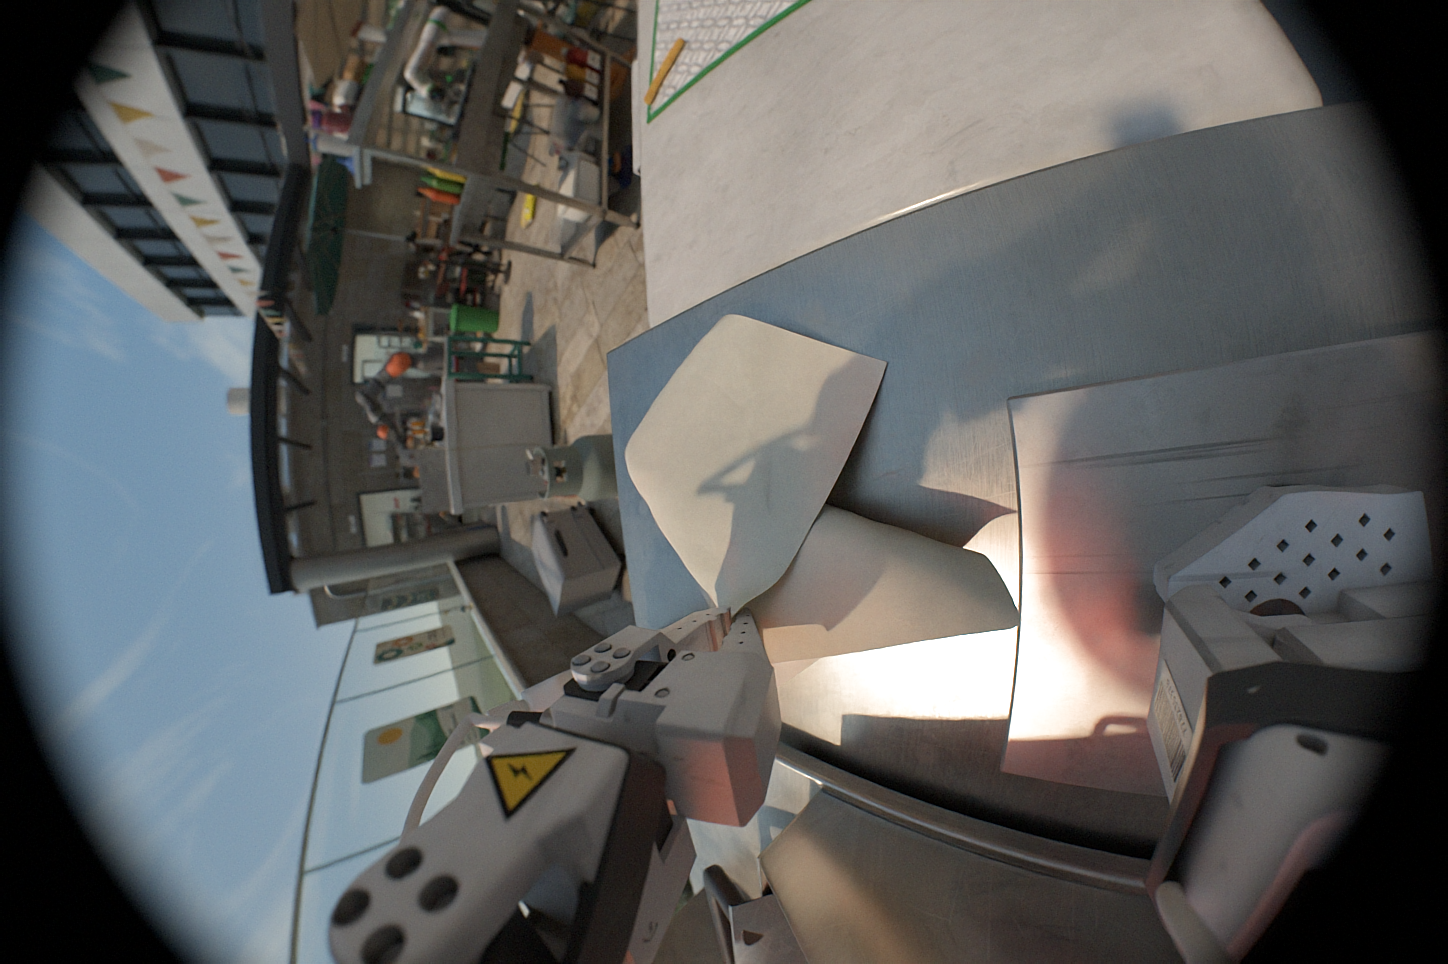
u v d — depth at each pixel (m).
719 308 0.228
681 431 0.192
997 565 0.127
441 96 1.285
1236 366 0.057
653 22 0.322
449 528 4.632
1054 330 0.106
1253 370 0.052
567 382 2.463
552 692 0.198
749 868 0.248
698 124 0.281
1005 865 0.089
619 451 0.327
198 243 3.766
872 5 0.153
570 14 1.558
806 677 0.198
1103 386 0.090
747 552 0.172
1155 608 0.076
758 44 0.222
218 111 1.999
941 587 0.107
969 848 0.104
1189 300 0.069
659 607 0.302
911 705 0.152
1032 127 0.116
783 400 0.177
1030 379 0.115
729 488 0.178
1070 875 0.070
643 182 0.345
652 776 0.062
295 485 3.590
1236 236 0.052
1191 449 0.070
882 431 0.161
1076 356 0.101
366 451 4.800
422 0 0.818
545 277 2.759
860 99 0.177
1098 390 0.091
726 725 0.073
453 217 1.431
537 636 2.401
